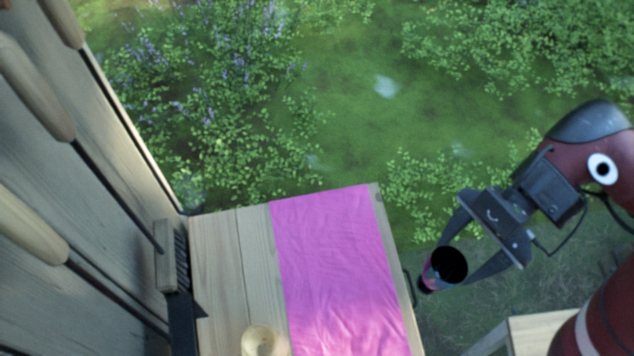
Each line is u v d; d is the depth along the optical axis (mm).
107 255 638
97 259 602
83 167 611
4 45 342
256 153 1934
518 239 696
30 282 433
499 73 2082
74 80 625
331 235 1060
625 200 657
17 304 404
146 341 721
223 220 1087
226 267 1035
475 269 1836
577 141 648
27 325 412
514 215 629
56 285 482
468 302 1778
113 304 624
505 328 955
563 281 1794
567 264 1826
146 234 648
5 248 402
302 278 1017
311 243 1053
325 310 983
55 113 412
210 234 1072
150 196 901
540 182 669
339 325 968
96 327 557
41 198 485
